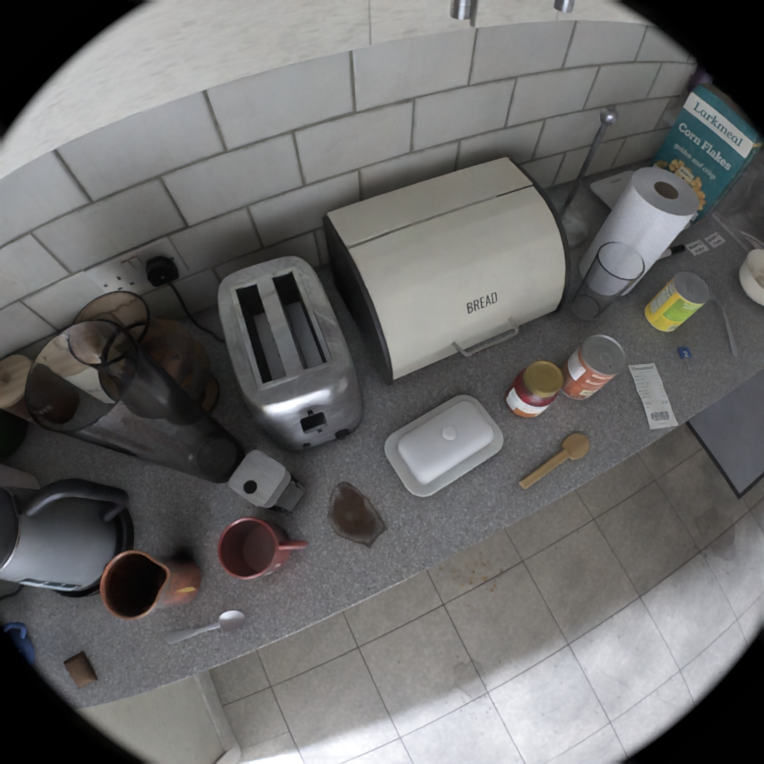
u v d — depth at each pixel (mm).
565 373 674
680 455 1555
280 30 185
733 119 658
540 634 1301
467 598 1358
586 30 569
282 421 526
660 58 670
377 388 711
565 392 696
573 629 1303
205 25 167
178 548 600
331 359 521
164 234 598
